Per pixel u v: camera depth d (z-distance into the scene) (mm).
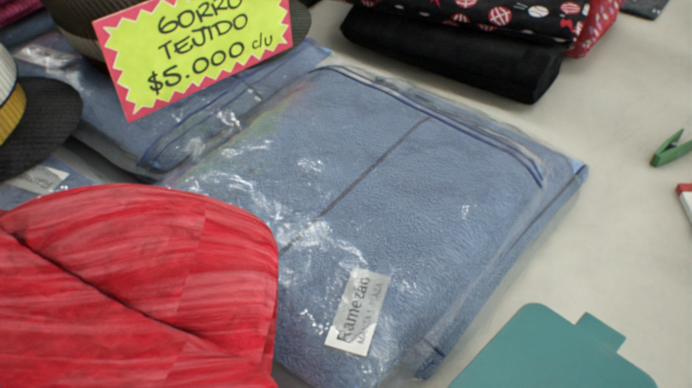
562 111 707
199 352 361
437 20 714
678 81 743
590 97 724
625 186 619
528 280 539
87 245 413
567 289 532
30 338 374
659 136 672
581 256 557
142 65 565
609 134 676
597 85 741
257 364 369
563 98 724
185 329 379
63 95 630
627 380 400
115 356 361
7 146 573
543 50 672
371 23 755
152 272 399
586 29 721
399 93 626
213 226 421
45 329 380
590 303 521
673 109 705
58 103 618
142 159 591
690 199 591
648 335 498
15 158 565
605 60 778
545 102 719
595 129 683
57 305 393
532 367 408
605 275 541
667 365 479
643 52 789
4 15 757
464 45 702
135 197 438
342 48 811
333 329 436
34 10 792
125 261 404
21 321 384
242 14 610
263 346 376
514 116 702
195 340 372
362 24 761
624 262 551
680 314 512
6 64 581
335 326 438
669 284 533
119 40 536
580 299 524
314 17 870
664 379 471
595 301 522
